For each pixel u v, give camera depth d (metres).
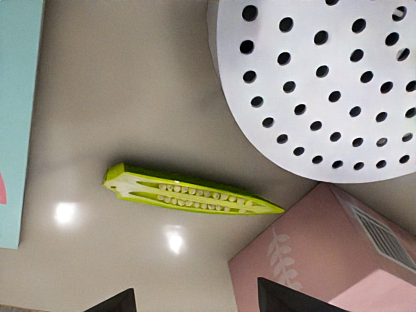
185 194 0.206
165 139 0.194
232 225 0.246
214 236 0.251
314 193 0.231
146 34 0.158
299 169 0.181
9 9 0.140
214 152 0.205
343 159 0.181
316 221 0.219
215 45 0.140
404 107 0.165
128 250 0.248
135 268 0.262
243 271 0.253
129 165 0.200
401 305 0.203
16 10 0.140
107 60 0.163
